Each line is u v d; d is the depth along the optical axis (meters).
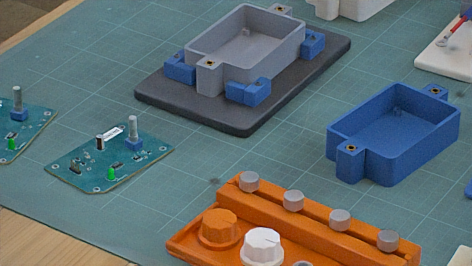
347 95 1.134
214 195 1.020
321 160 1.057
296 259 0.953
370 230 0.955
